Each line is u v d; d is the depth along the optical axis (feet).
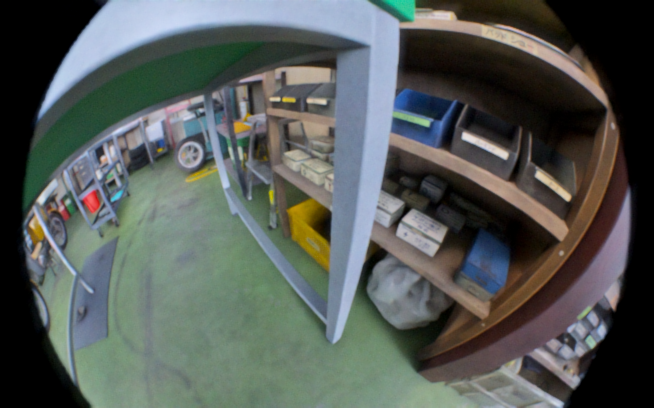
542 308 0.392
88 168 3.747
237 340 1.811
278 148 2.316
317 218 3.467
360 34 0.264
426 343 1.777
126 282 2.021
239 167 3.842
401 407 1.159
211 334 1.802
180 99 1.901
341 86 0.425
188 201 4.173
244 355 1.670
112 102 0.411
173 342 1.546
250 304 2.245
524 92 0.647
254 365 1.588
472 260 0.892
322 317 1.541
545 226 0.422
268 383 1.432
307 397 1.338
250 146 3.527
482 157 0.637
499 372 0.625
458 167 0.730
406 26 0.534
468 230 1.439
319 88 1.373
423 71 1.506
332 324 1.407
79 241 2.306
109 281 1.856
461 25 0.348
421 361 1.595
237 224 3.525
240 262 2.803
